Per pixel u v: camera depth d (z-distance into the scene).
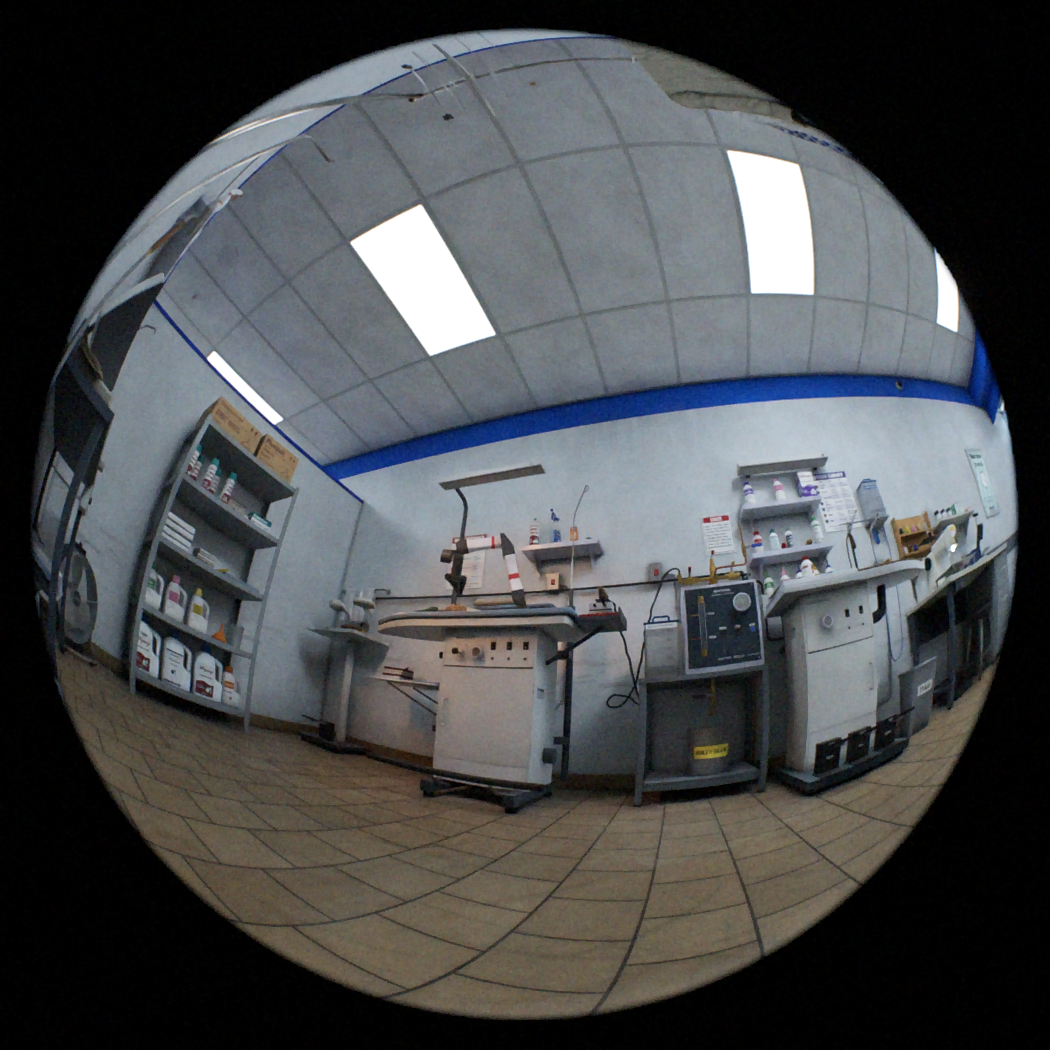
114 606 1.150
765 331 2.301
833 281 1.667
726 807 1.091
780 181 1.129
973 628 0.891
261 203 1.386
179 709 1.334
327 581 3.086
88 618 0.787
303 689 2.597
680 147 1.191
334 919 0.259
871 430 2.106
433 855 0.722
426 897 0.459
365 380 3.089
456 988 0.136
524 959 0.249
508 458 3.216
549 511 2.842
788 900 0.222
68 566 0.570
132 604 1.300
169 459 1.699
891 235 0.864
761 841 0.610
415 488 3.451
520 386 3.135
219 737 1.245
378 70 0.324
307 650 2.736
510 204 1.748
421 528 3.205
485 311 2.488
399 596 2.968
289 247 1.829
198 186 0.235
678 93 0.293
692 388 2.898
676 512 2.488
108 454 1.154
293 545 2.776
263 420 2.533
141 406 1.405
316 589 2.951
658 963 0.181
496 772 1.500
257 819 0.564
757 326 2.283
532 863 0.733
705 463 2.566
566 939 0.319
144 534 1.482
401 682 1.954
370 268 2.120
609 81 0.792
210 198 0.629
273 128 0.392
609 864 0.703
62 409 0.309
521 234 1.943
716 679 1.650
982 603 0.804
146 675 1.101
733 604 1.668
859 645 1.203
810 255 1.568
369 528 3.441
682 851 0.716
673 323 2.433
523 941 0.314
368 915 0.319
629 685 2.103
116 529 1.244
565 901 0.490
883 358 2.042
